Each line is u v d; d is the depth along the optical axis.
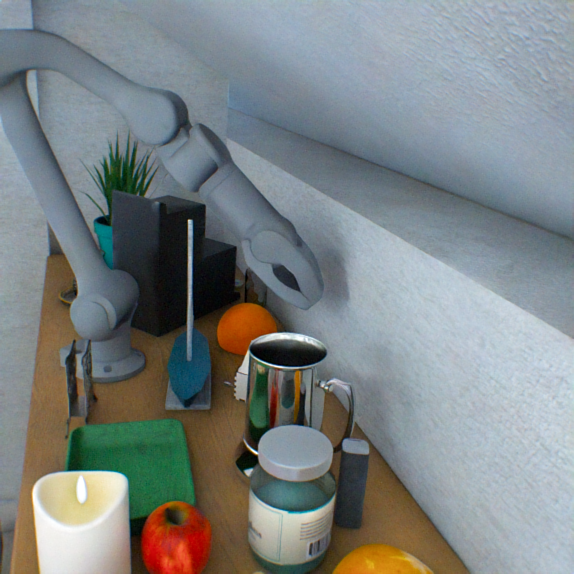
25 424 1.524
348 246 0.833
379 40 0.481
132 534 0.605
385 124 0.786
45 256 1.402
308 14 0.533
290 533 0.549
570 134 0.420
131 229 1.003
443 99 0.526
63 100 1.332
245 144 1.373
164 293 1.020
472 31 0.360
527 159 0.541
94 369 0.888
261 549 0.566
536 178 0.583
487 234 0.739
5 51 0.756
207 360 0.870
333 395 0.892
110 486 0.531
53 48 0.767
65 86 1.324
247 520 0.640
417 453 0.685
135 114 0.772
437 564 0.599
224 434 0.783
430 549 0.617
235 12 0.704
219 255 1.127
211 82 1.418
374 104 0.714
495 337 0.543
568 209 0.621
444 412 0.628
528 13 0.301
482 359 0.563
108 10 1.301
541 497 0.498
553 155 0.486
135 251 1.012
